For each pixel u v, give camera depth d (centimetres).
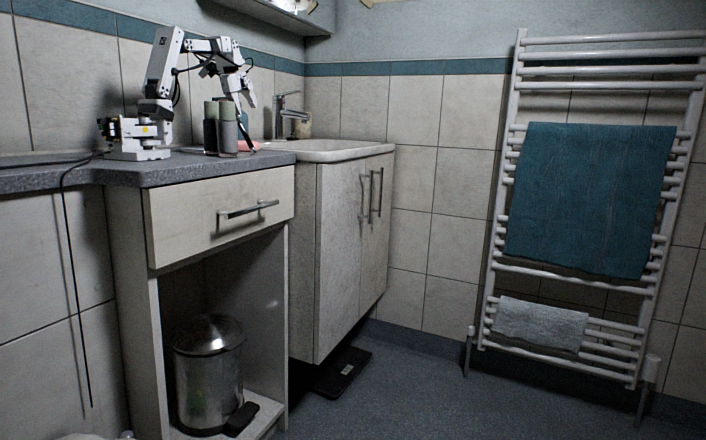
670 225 109.9
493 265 132.0
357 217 122.5
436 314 155.0
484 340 139.1
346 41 149.1
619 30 113.5
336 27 149.7
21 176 54.2
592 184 114.1
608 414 130.4
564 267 120.2
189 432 102.9
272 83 140.3
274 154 92.4
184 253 70.3
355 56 148.8
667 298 121.0
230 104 79.2
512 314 130.3
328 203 102.8
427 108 140.7
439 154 142.1
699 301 117.7
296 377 139.6
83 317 66.2
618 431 123.2
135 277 67.6
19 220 55.8
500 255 130.3
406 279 157.6
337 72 152.7
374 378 144.3
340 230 112.1
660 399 127.4
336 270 113.2
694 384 122.5
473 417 126.9
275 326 111.2
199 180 71.5
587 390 136.5
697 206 113.5
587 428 124.0
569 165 115.7
